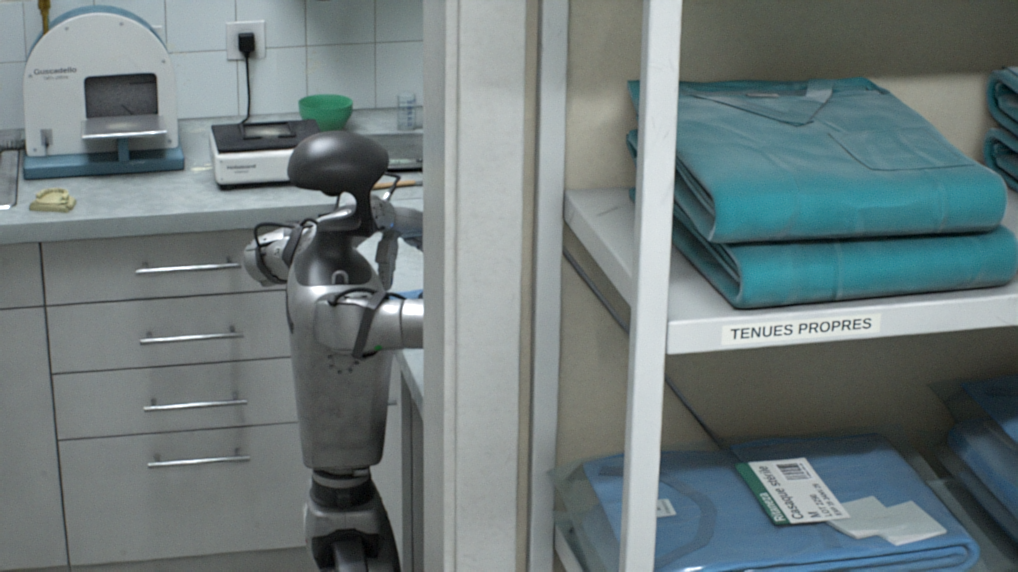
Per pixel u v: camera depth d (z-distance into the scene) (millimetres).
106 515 3740
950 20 1743
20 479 3670
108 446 3686
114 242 3537
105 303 3577
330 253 2616
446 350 1748
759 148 1503
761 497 1679
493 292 1725
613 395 1808
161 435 3703
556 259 1717
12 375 3587
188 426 3709
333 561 2745
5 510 3687
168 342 3589
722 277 1476
